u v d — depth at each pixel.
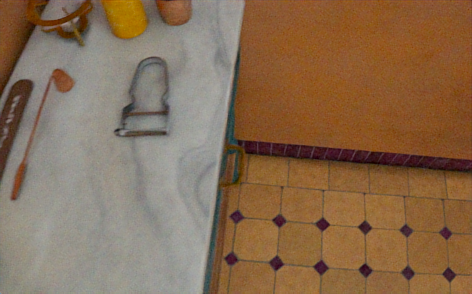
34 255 0.507
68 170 0.568
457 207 1.355
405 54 0.911
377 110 1.135
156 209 0.538
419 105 1.087
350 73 1.001
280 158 1.461
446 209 1.352
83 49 0.680
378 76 0.997
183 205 0.540
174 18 0.679
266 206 1.375
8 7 0.642
